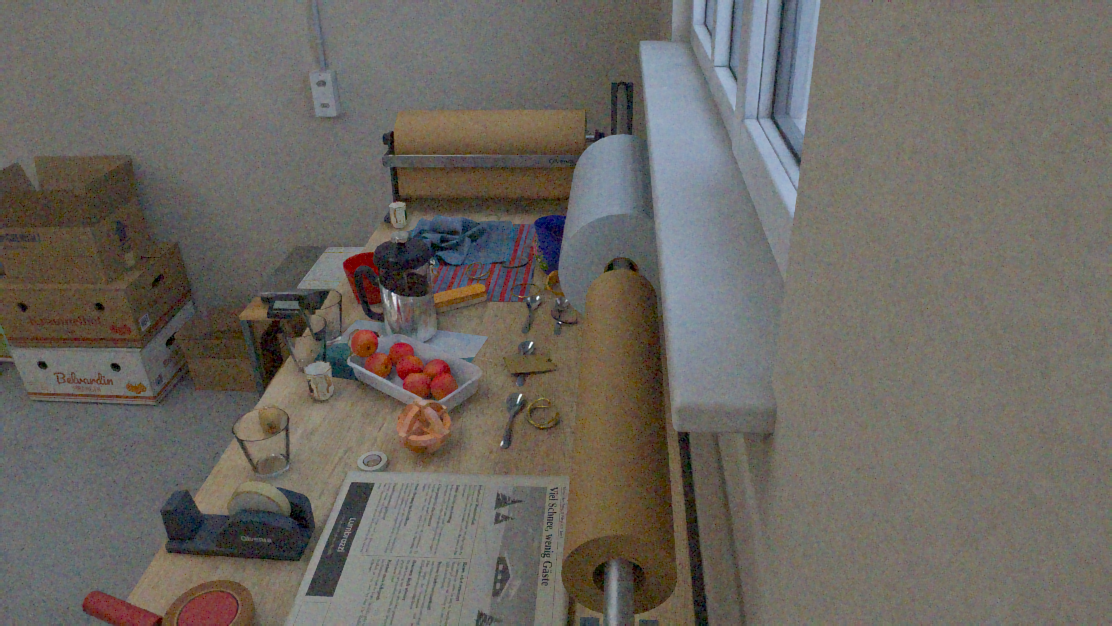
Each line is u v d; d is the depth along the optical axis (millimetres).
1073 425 209
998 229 255
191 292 3136
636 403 813
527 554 1056
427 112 2075
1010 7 246
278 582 1041
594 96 2631
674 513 1141
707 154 1154
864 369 396
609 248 1165
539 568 1035
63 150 2870
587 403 836
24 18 2633
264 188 2887
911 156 334
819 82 492
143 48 2659
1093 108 201
